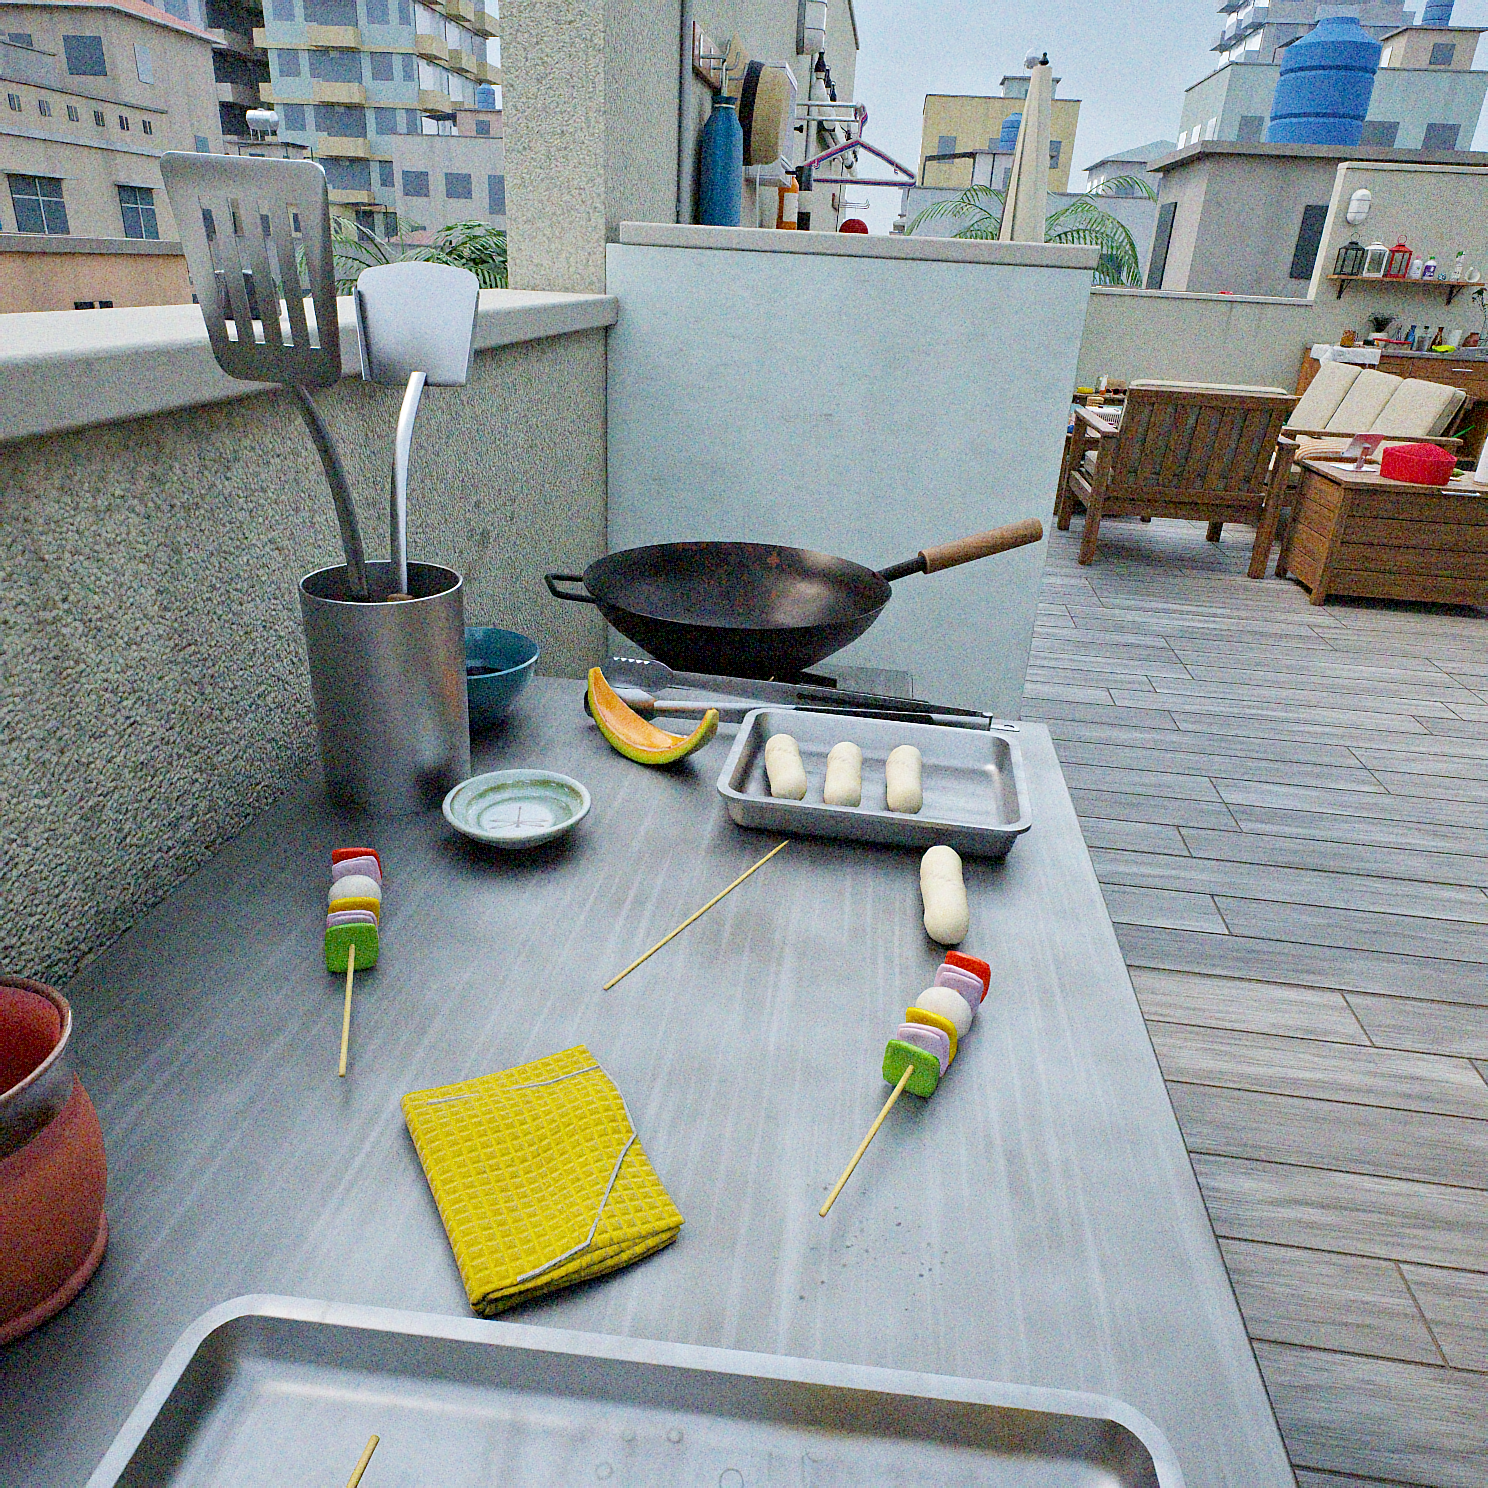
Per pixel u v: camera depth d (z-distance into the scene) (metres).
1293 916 2.155
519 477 1.282
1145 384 4.375
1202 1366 0.386
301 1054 0.509
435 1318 0.361
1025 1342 0.391
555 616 1.489
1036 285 1.509
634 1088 0.500
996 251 1.494
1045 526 1.640
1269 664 3.592
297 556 0.800
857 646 1.755
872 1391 0.346
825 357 1.583
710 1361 0.352
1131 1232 0.438
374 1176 0.445
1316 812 2.594
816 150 5.031
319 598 0.668
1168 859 2.343
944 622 1.720
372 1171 0.448
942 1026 0.514
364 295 0.755
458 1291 0.398
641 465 1.681
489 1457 0.341
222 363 0.554
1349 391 5.744
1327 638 3.894
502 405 1.201
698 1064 0.517
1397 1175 1.535
